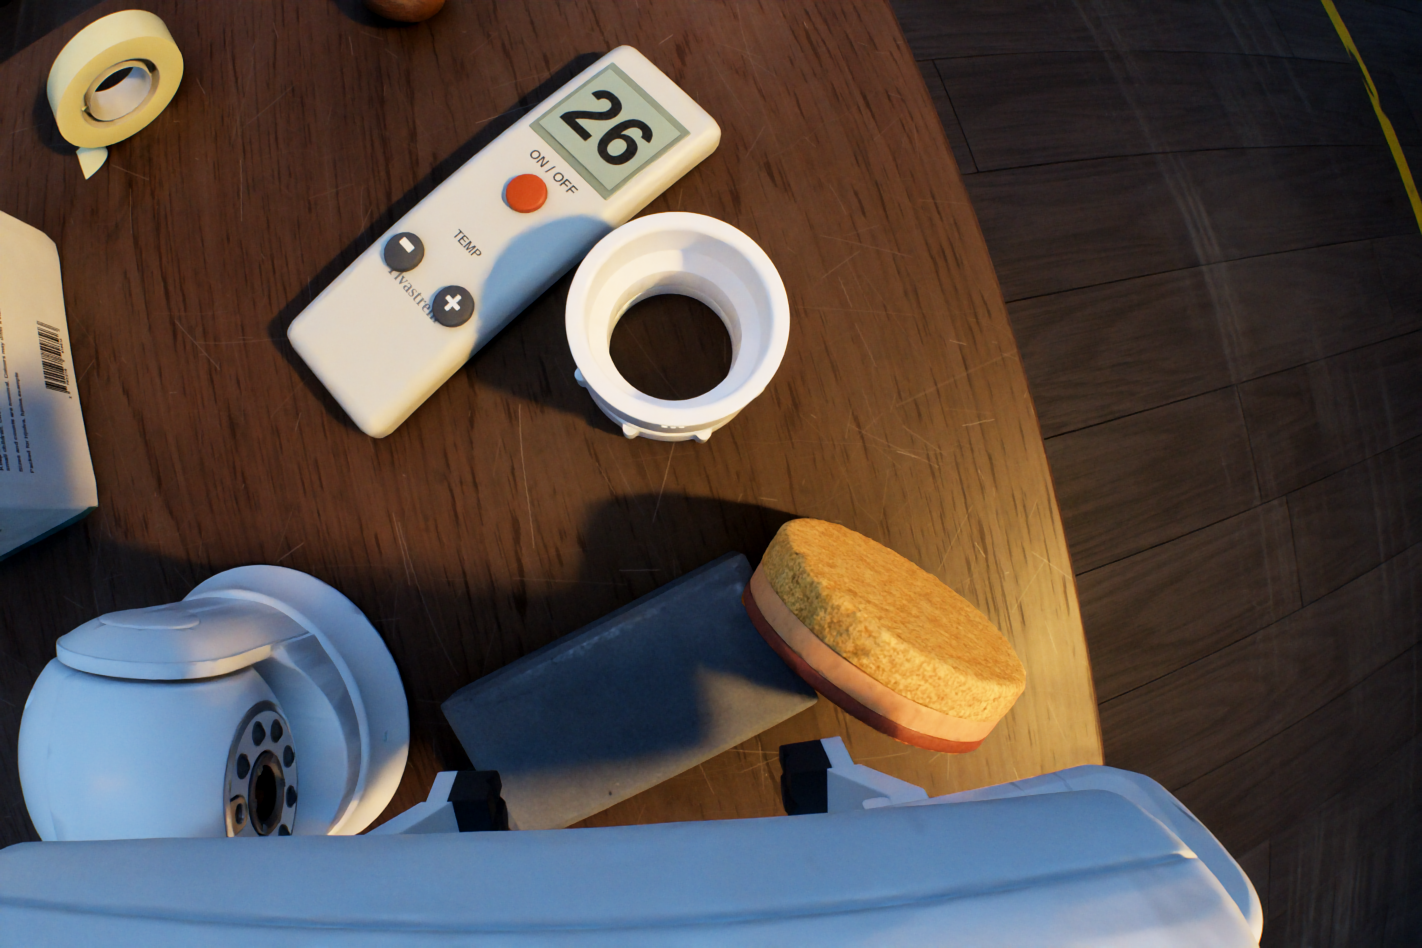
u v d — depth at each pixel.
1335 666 1.056
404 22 0.258
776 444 0.271
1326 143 1.083
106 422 0.259
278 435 0.263
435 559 0.264
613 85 0.252
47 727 0.144
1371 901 1.057
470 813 0.180
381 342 0.247
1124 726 1.032
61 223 0.259
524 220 0.250
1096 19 1.060
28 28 0.972
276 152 0.265
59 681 0.151
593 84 0.252
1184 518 1.044
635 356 0.269
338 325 0.247
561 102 0.251
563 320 0.268
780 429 0.271
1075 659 0.274
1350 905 1.054
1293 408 1.060
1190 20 1.072
